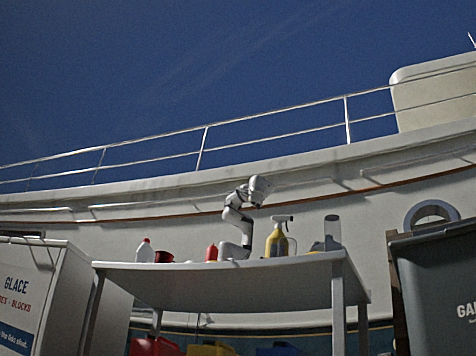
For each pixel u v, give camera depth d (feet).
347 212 8.345
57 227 10.502
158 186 10.424
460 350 2.929
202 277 4.818
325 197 8.777
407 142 9.042
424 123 12.483
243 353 6.431
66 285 4.954
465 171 8.097
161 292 5.435
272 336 6.598
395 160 8.973
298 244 8.096
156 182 10.567
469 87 11.469
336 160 9.347
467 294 3.337
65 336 4.431
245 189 6.449
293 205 8.917
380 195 8.403
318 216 8.493
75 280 5.195
